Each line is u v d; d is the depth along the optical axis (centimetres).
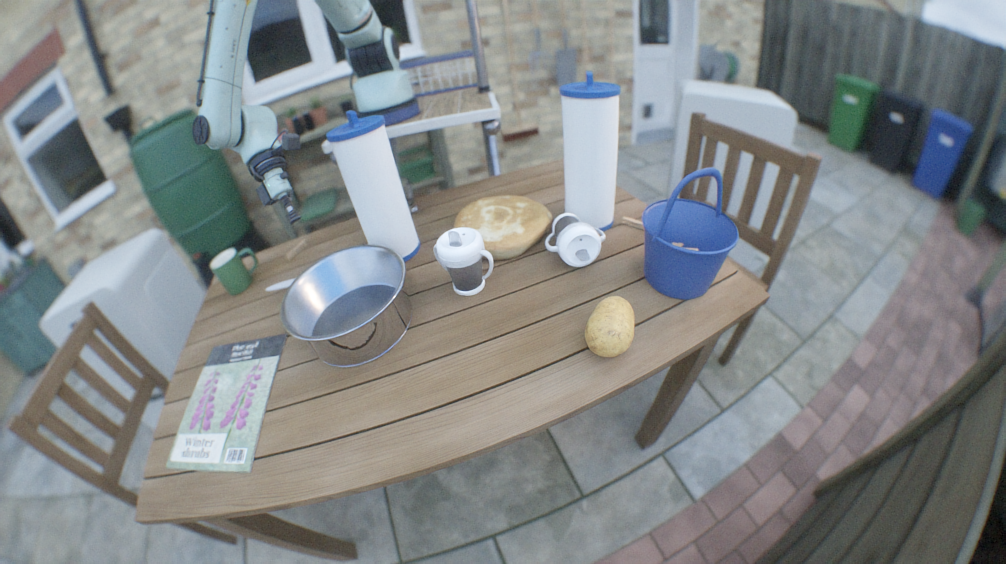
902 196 177.6
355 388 48.3
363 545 81.4
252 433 41.9
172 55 135.8
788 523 62.2
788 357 107.4
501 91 233.2
